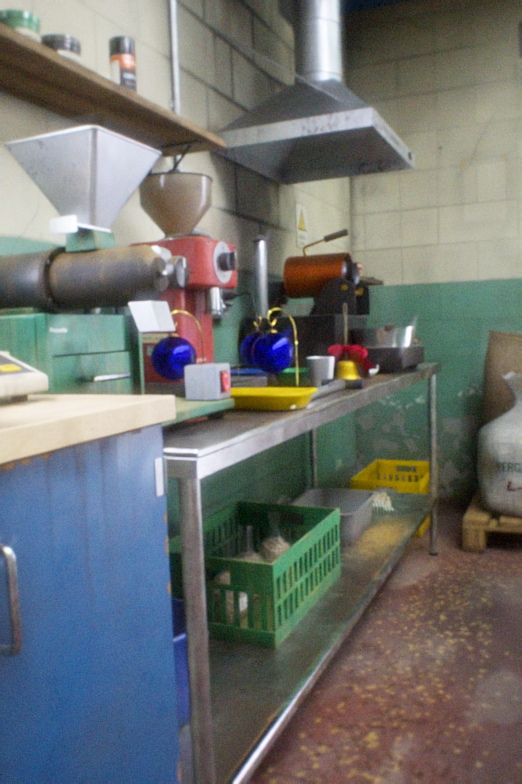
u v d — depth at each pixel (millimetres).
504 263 3484
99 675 761
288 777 1476
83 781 734
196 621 980
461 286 3582
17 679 644
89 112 1561
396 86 3614
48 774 682
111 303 1184
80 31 1642
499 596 2420
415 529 2418
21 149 1140
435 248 3616
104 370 1270
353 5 3383
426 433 3731
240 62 2477
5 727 629
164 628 888
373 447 3859
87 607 743
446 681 1854
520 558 2802
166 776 892
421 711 1713
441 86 3522
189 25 2132
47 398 901
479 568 2709
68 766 711
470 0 3422
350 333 2438
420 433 3744
